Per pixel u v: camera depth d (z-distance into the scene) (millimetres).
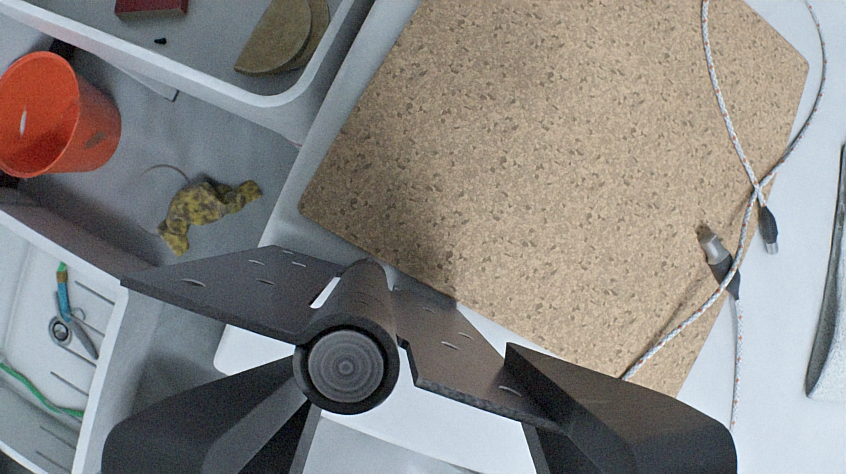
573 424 89
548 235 251
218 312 90
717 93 260
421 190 243
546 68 250
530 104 249
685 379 263
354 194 240
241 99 313
